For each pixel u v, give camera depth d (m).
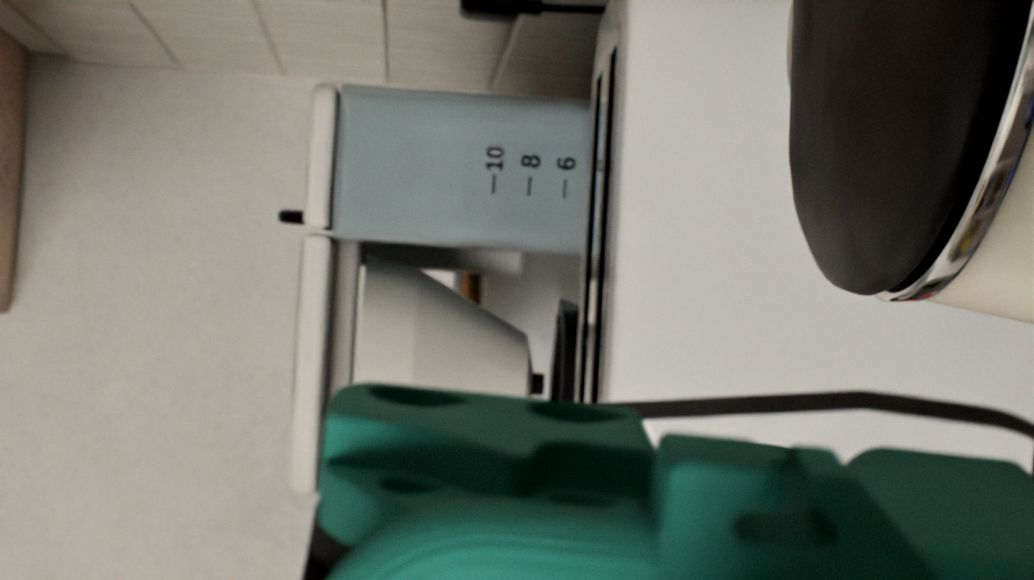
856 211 0.244
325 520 0.110
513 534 0.097
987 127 0.217
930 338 0.776
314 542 0.112
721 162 0.780
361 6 1.433
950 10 0.211
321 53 1.682
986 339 0.777
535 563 0.096
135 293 1.832
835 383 0.772
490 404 0.118
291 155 1.848
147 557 1.823
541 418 0.116
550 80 1.765
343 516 0.108
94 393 1.825
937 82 0.215
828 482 0.096
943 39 0.213
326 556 0.110
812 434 0.772
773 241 0.777
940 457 0.119
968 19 0.208
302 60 1.732
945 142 0.216
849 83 0.242
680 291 0.774
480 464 0.109
